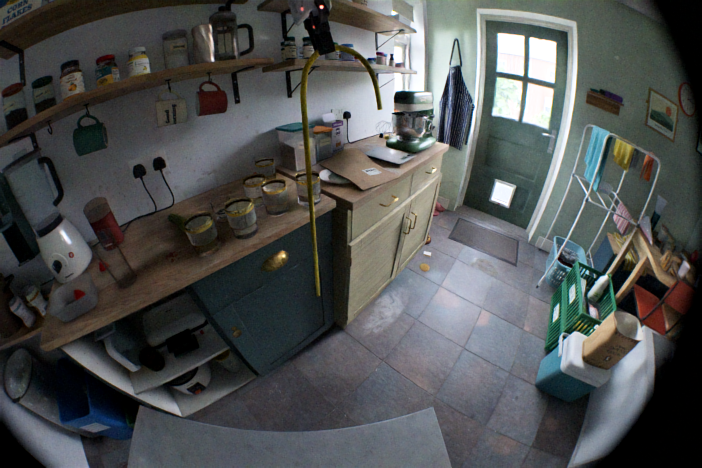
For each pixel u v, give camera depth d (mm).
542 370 565
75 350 277
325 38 327
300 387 856
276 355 856
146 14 442
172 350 545
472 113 1633
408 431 153
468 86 1563
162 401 538
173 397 648
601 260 796
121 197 608
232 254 514
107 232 483
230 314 585
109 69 383
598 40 464
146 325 595
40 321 272
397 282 1434
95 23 332
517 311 1003
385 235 1017
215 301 533
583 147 920
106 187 558
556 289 1016
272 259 618
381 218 950
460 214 2083
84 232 522
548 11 701
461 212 2112
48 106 280
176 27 536
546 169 1374
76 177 466
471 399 642
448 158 1992
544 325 829
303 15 290
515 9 913
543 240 1391
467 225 1896
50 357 356
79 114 418
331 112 1162
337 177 868
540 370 584
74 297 301
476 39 1309
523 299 1064
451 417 594
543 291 1053
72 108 322
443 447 121
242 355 713
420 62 1724
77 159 455
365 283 1065
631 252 521
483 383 694
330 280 905
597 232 916
